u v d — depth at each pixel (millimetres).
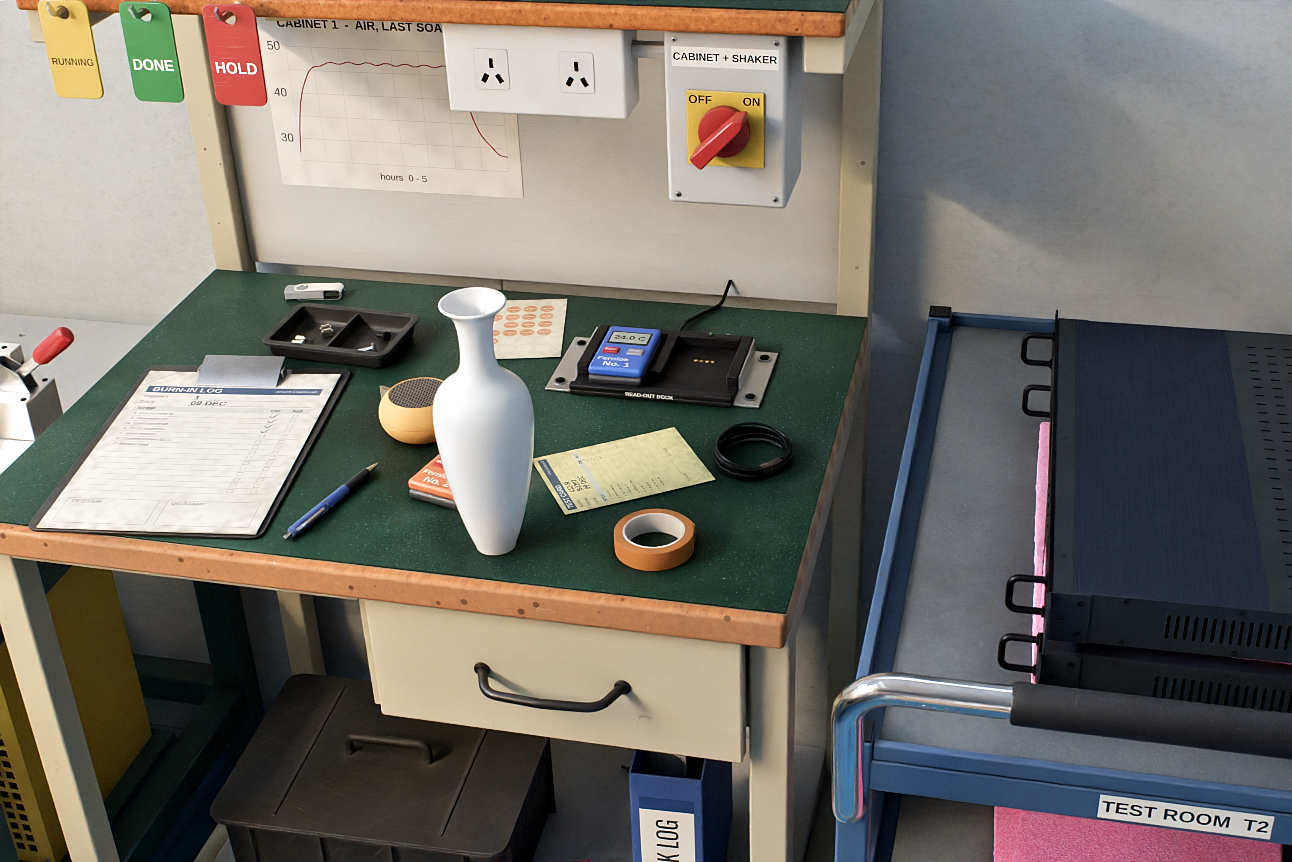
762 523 1495
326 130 1904
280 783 1960
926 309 1893
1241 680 1208
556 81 1496
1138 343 1525
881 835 1603
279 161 1940
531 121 1839
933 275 1869
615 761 2197
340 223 1965
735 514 1509
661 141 1814
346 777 1965
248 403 1711
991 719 1257
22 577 1611
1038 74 1725
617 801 2133
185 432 1665
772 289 1874
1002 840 1570
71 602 2013
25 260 2163
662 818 1737
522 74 1500
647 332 1764
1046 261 1829
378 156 1905
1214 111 1701
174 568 1503
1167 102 1708
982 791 1217
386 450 1629
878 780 1235
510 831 1878
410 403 1623
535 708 1501
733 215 1839
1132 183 1760
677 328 1828
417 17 1481
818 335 1801
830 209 1807
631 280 1911
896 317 1907
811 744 2266
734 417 1658
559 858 2050
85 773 1756
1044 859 1531
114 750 2143
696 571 1436
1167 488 1317
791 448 1576
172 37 1525
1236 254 1772
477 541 1459
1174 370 1479
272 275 1987
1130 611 1202
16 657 1660
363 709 2070
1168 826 1192
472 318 1336
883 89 1773
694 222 1854
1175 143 1727
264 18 1850
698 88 1467
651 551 1431
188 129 2003
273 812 1916
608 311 1870
